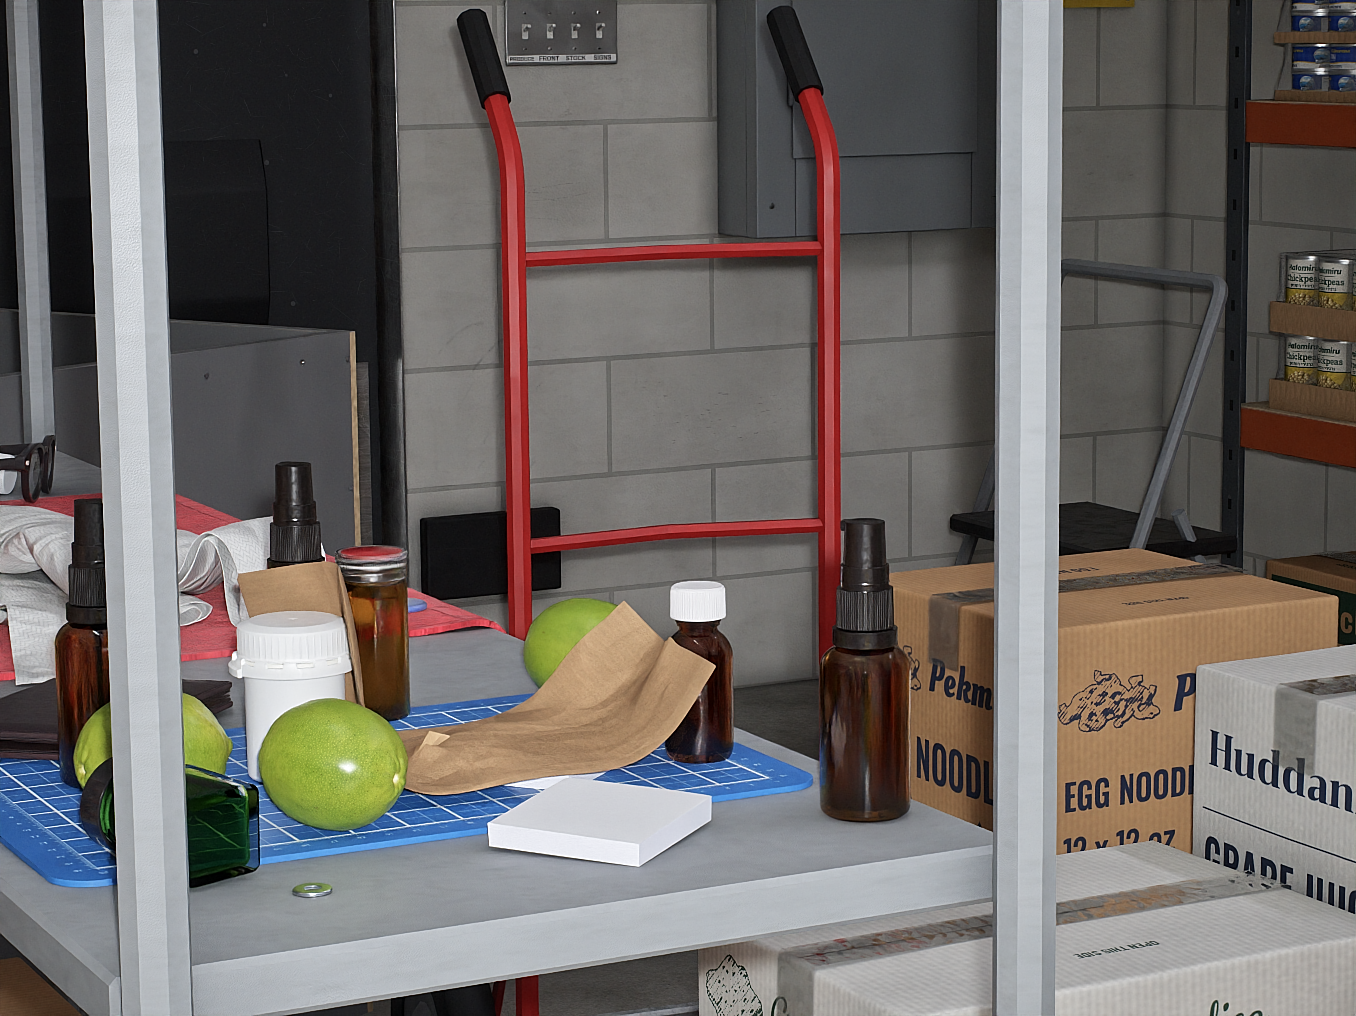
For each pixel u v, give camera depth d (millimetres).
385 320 5367
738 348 5611
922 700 2813
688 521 5611
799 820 1396
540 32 5352
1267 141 4710
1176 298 5979
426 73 5273
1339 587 4679
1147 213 5974
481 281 5368
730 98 5479
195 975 1190
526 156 5376
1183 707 2719
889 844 1354
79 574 1443
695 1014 3465
